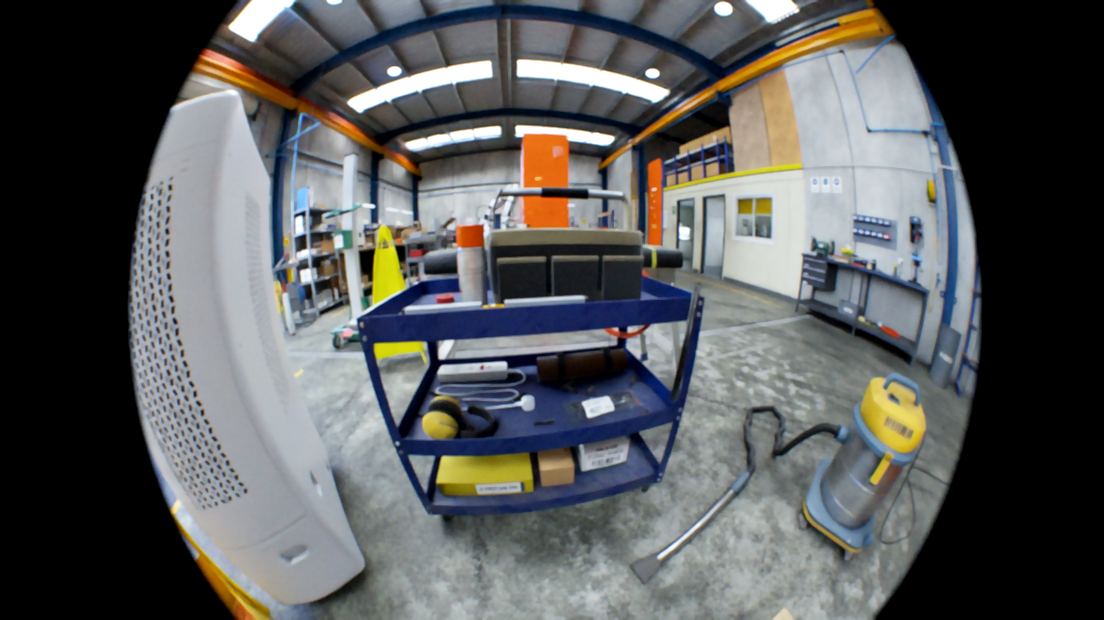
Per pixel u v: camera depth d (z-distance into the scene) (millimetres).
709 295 3712
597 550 546
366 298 1956
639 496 724
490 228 1141
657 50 3775
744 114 3521
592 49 4213
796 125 2314
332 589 199
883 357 994
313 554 202
